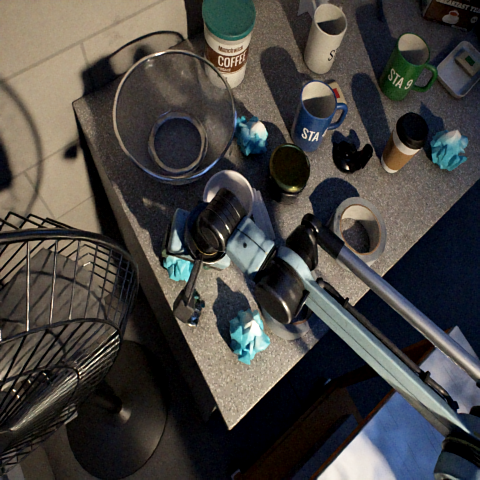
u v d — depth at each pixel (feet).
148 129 2.580
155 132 2.518
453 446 1.216
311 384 5.065
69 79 2.457
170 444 4.638
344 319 1.334
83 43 2.349
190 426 4.730
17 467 3.687
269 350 2.176
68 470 4.429
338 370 5.167
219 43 2.443
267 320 2.179
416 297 5.657
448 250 5.987
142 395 4.700
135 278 1.536
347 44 3.059
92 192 3.411
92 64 2.496
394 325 5.472
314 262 1.428
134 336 5.014
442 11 3.174
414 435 2.206
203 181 2.494
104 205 3.672
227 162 2.563
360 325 1.342
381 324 5.455
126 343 4.931
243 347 2.029
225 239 1.436
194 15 2.796
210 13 2.424
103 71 2.593
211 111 2.688
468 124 2.920
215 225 1.414
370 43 3.092
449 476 1.177
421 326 1.241
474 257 5.997
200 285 2.258
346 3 3.219
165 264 2.177
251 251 1.402
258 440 4.764
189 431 4.710
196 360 2.115
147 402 4.689
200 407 4.009
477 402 2.311
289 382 5.053
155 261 2.276
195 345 2.139
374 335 1.369
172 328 2.799
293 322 2.094
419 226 2.565
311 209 2.515
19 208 2.942
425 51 2.722
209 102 2.713
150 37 2.663
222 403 2.053
